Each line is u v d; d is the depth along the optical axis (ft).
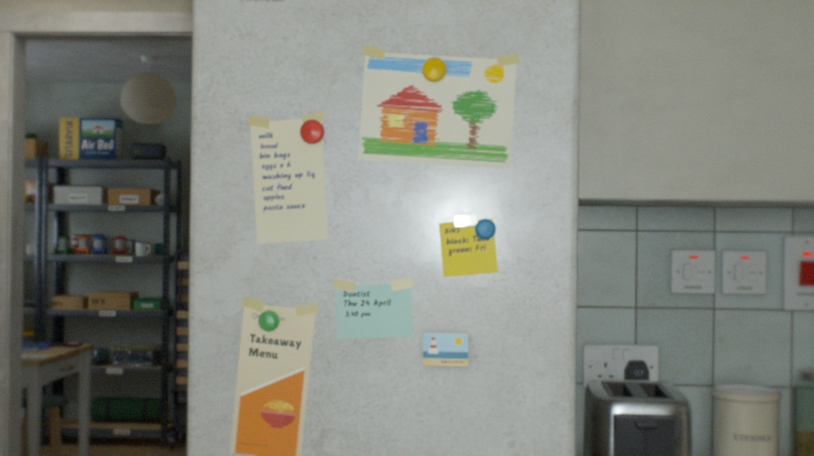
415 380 4.469
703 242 6.401
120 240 20.569
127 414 20.565
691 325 6.402
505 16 4.456
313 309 4.487
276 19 4.501
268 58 4.502
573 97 4.446
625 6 5.410
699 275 6.370
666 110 5.399
